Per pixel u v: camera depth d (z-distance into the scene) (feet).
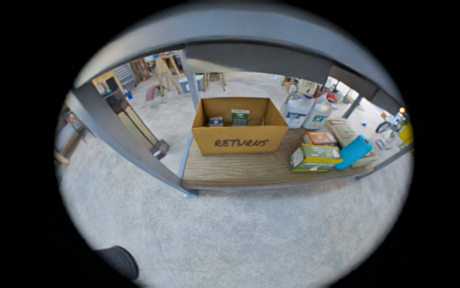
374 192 2.029
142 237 1.530
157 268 1.131
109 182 2.205
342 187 2.283
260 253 1.528
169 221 1.859
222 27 0.169
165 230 1.727
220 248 1.599
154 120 3.831
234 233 1.800
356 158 1.387
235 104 2.108
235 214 2.039
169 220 1.872
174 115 3.968
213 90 5.337
